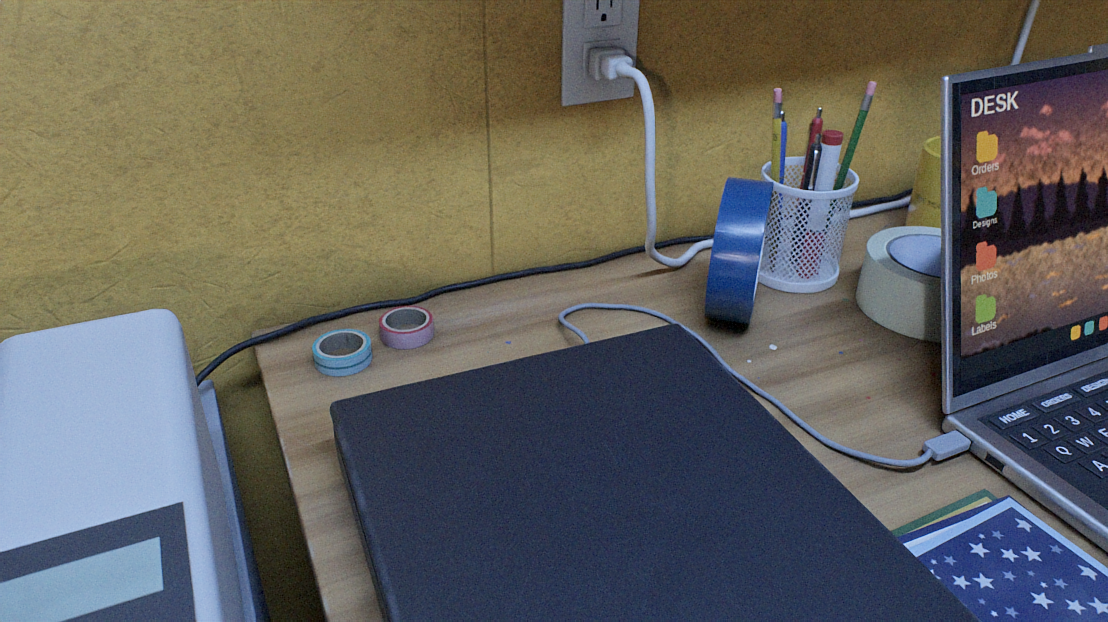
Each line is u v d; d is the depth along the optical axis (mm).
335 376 631
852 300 739
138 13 549
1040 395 597
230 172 621
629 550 430
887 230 746
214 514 400
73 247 600
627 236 809
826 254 792
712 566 422
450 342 673
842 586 413
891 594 410
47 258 596
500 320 702
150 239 620
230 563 443
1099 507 504
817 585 414
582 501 459
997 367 585
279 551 812
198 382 642
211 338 677
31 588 313
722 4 732
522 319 704
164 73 572
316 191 655
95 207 593
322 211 665
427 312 683
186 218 623
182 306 654
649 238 714
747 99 792
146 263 627
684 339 600
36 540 334
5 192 565
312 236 672
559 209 760
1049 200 576
